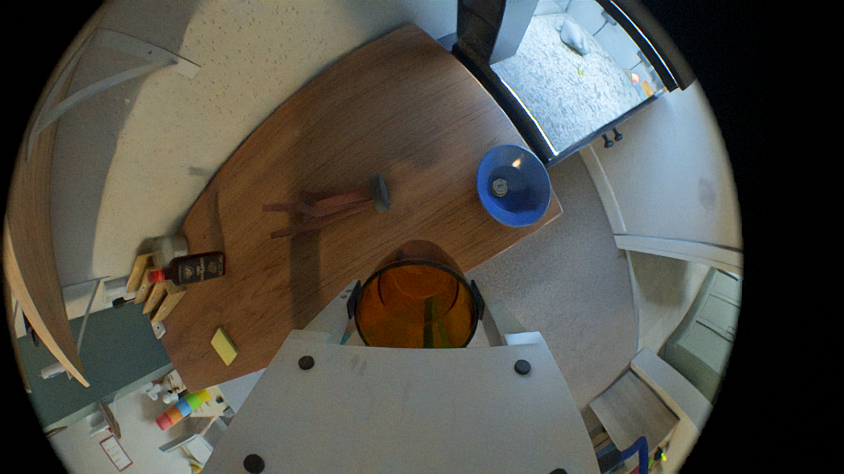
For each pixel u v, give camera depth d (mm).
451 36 315
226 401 792
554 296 946
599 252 839
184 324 510
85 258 233
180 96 198
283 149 354
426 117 290
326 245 355
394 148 309
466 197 293
